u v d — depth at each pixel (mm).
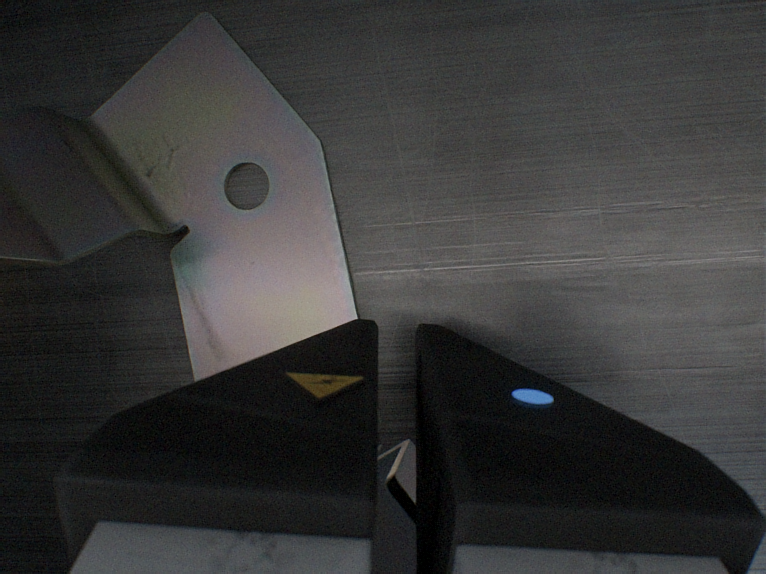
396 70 144
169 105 149
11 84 157
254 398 68
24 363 155
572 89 138
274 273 144
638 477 55
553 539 51
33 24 157
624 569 50
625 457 59
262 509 50
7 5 158
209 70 148
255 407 65
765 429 131
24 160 128
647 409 134
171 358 149
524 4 140
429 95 143
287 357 84
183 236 150
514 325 139
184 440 56
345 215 145
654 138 136
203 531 51
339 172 145
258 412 64
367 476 52
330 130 146
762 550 130
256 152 146
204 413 62
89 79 154
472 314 140
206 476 51
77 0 155
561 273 138
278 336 144
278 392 70
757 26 133
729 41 134
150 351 150
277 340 144
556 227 138
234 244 146
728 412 132
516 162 139
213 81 147
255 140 146
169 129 149
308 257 143
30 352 155
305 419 63
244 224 146
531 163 139
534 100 139
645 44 136
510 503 51
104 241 127
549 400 73
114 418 59
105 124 151
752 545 52
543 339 138
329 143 145
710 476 57
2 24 158
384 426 142
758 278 132
